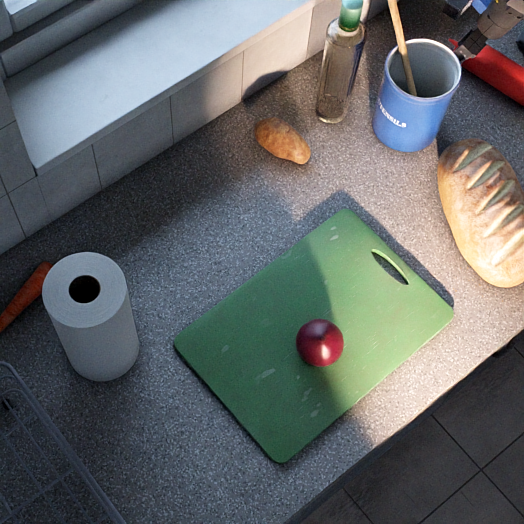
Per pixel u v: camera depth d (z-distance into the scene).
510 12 1.490
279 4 1.509
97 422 1.373
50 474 1.338
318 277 1.477
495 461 2.289
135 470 1.344
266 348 1.421
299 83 1.654
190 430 1.372
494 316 1.470
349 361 1.417
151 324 1.444
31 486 1.329
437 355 1.438
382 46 1.696
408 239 1.524
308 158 1.566
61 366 1.409
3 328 1.421
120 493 1.329
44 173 1.389
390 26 1.717
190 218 1.527
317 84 1.654
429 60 1.537
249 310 1.448
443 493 2.250
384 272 1.484
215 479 1.342
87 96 1.418
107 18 1.479
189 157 1.579
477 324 1.463
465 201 1.472
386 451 2.290
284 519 1.321
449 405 2.347
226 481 1.342
